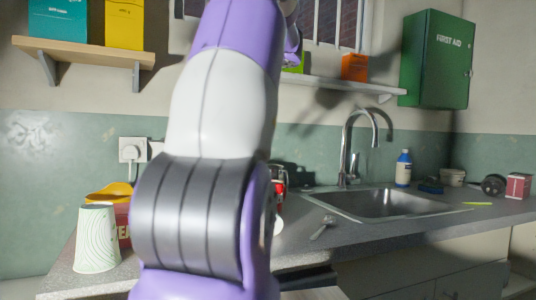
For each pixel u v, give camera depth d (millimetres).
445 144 1707
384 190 1343
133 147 940
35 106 867
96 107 936
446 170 1492
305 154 1296
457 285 938
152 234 145
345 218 861
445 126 1690
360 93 1392
